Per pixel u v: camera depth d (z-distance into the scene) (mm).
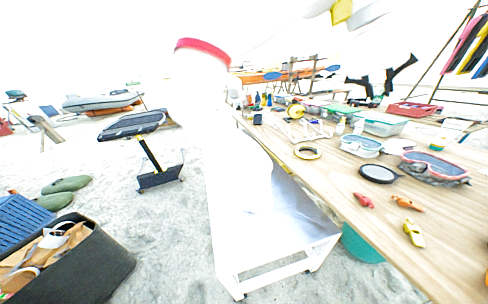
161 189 1515
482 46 1919
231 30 249
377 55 303
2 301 503
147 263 926
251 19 246
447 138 572
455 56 2103
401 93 3992
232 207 632
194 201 1334
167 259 935
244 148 419
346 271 801
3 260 609
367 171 517
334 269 814
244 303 729
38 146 2974
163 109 3048
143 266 913
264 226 545
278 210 599
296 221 550
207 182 788
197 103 247
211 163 946
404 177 497
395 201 421
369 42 298
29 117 2684
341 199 443
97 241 688
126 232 1126
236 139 405
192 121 265
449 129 563
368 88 347
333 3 272
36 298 538
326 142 751
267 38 277
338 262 840
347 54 331
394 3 262
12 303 489
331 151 675
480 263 286
